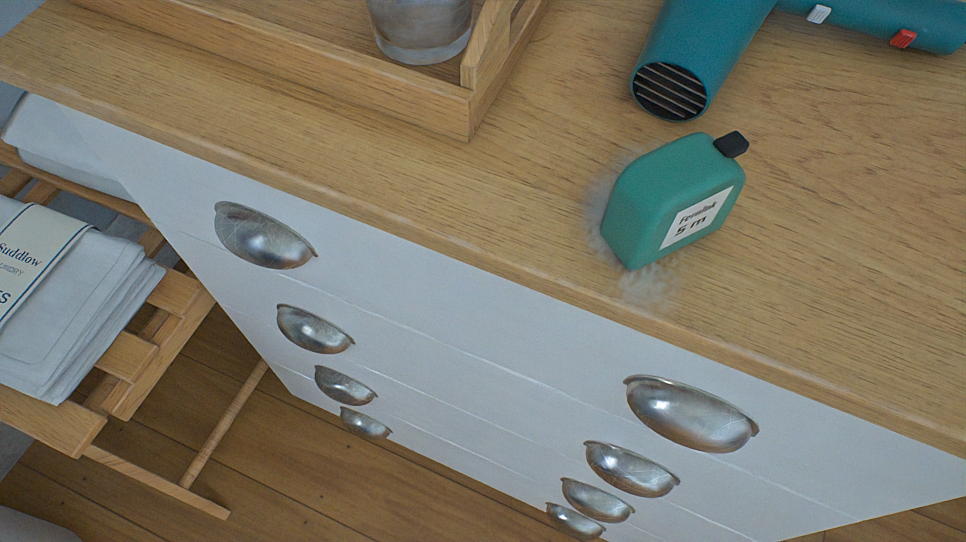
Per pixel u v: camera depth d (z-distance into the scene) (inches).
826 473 17.56
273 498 43.28
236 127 15.87
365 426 38.43
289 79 16.58
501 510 43.08
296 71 16.16
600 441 23.54
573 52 17.37
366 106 16.13
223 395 46.81
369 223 15.35
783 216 14.74
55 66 16.82
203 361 48.11
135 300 28.54
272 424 45.79
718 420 16.48
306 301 24.64
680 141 12.40
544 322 17.18
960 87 16.88
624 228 12.98
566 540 42.20
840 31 17.92
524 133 15.90
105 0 17.17
